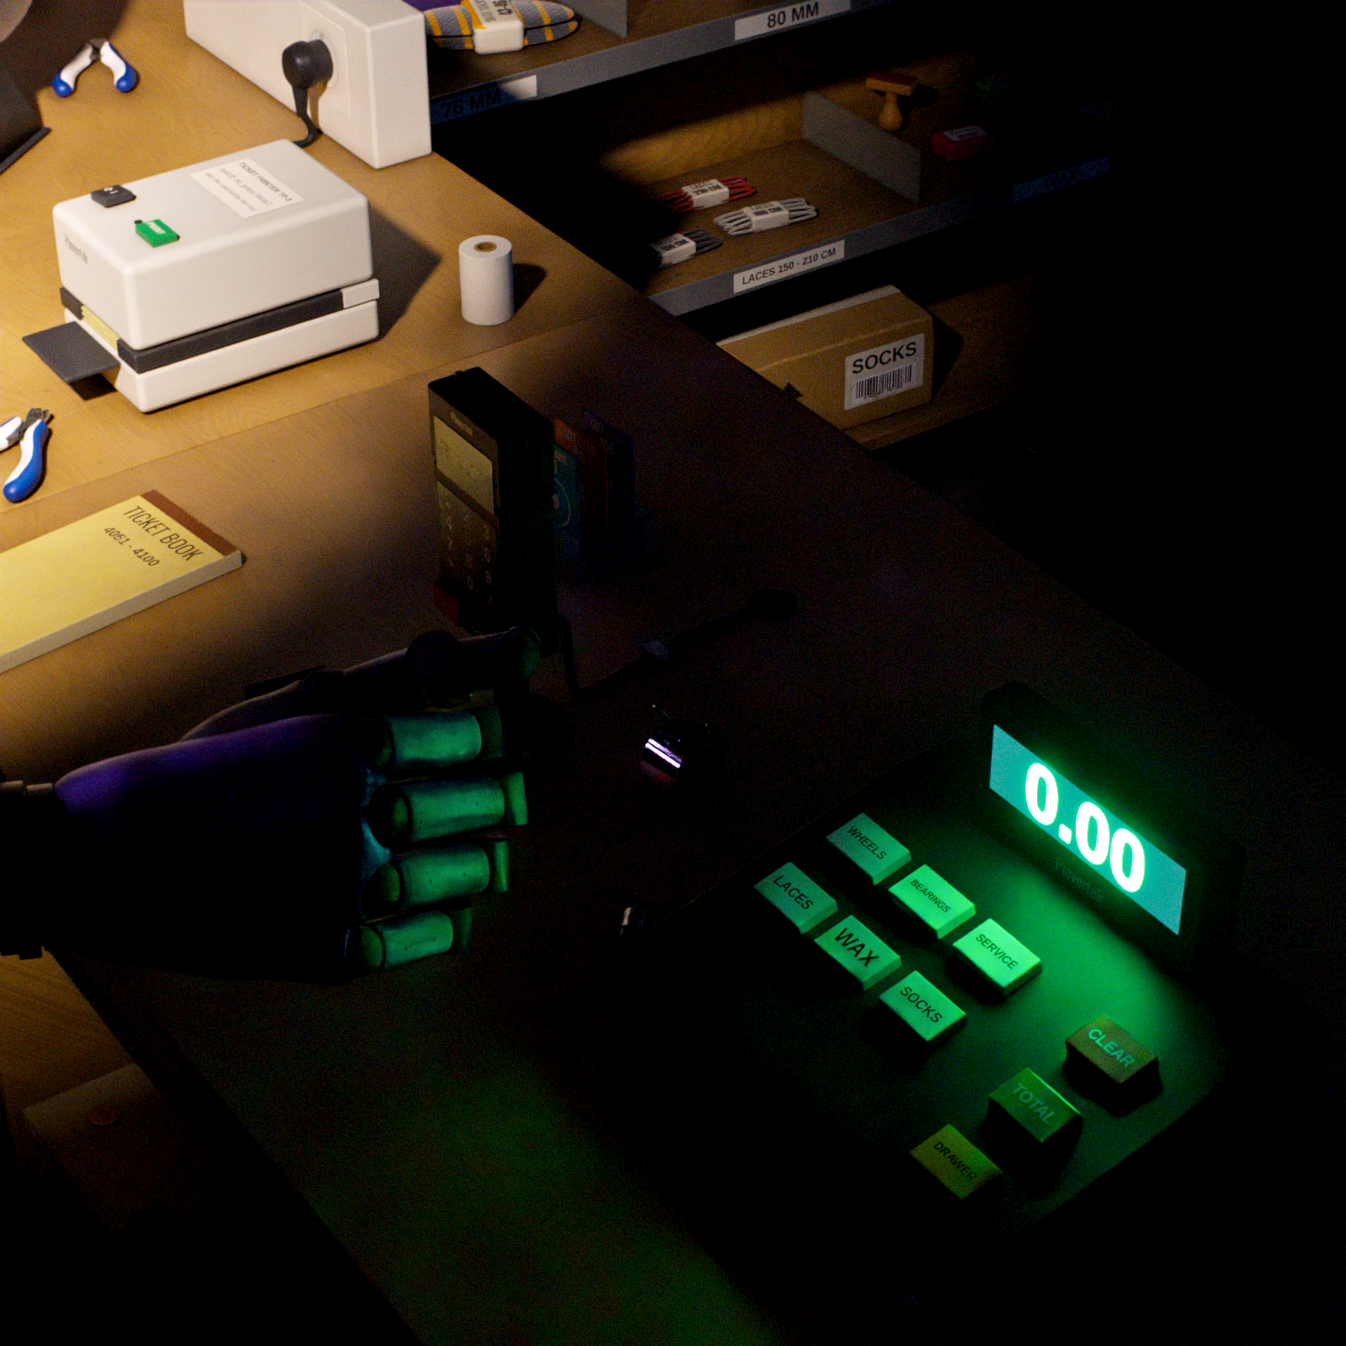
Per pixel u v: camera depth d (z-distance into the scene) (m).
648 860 1.717
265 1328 1.952
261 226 2.117
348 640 1.904
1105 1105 1.449
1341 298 4.200
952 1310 1.419
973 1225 1.414
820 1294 1.437
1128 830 1.492
